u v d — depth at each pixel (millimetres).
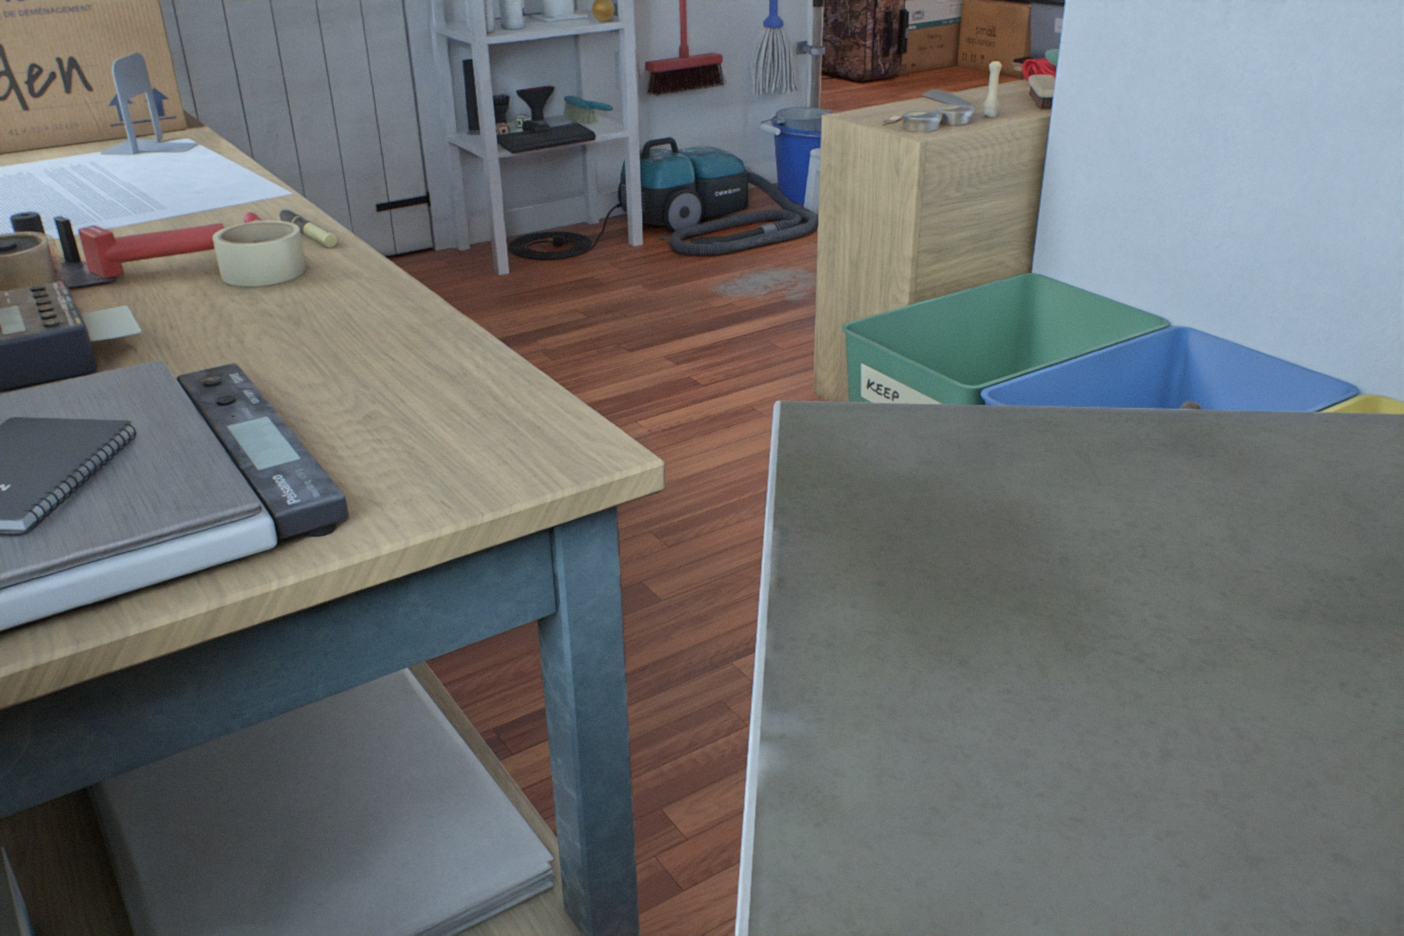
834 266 2644
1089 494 790
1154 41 2227
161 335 1252
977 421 887
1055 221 2531
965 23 6196
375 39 3481
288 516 872
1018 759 573
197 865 1297
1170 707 604
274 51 3347
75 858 1347
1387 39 1891
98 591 808
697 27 4027
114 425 936
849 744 584
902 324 2417
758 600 2103
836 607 684
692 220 3920
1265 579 701
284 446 960
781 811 546
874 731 592
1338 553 724
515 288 3511
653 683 1908
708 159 3943
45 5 1889
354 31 3441
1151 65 2245
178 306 1326
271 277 1378
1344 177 2003
